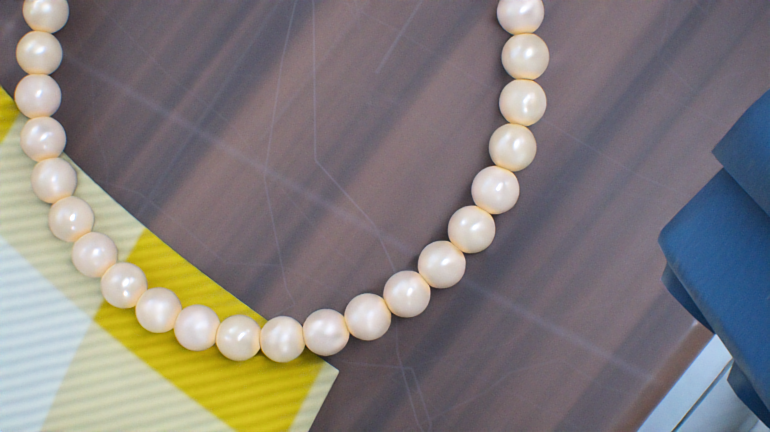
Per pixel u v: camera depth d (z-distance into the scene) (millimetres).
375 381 202
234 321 198
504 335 200
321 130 205
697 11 199
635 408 197
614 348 197
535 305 199
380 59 205
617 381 197
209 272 206
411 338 201
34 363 207
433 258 195
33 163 210
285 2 207
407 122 204
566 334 198
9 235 209
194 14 209
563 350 198
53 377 207
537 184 200
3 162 210
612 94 200
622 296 198
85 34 211
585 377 198
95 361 206
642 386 196
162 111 209
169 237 207
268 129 206
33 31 206
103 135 210
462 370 200
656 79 199
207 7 209
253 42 208
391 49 205
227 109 207
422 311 197
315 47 206
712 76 198
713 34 198
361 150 204
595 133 200
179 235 207
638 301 197
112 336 206
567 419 197
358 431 202
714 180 54
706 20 198
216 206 207
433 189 202
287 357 197
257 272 205
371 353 202
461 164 202
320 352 197
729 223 51
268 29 207
